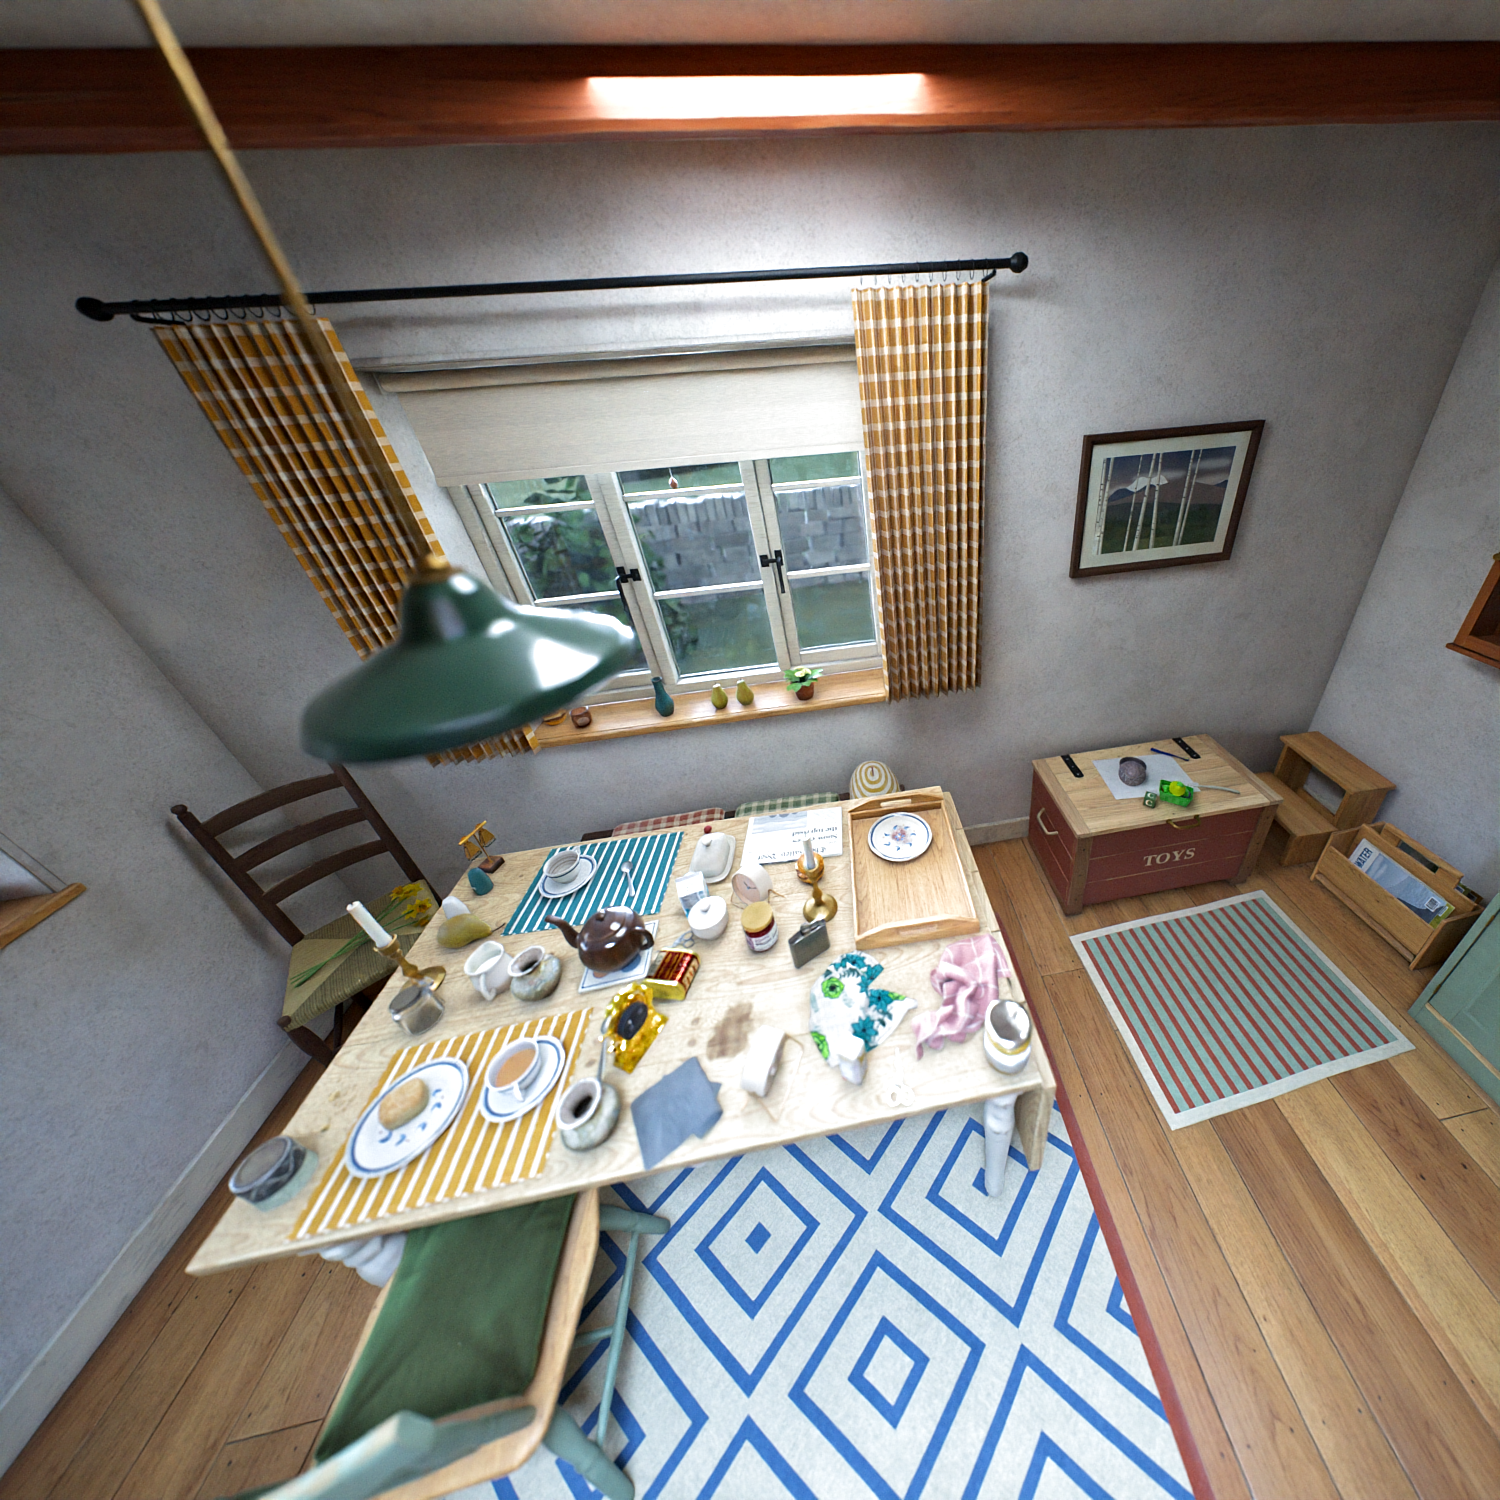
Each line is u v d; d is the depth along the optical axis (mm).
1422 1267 1243
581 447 1561
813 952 1214
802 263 1338
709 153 1215
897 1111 956
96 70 794
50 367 1216
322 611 1553
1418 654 1946
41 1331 1199
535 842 2074
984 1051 1031
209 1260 842
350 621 1479
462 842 1432
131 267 1160
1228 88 1011
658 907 1370
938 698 2045
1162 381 1611
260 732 1697
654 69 882
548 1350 931
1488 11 944
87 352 1214
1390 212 1488
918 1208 1383
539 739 1861
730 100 912
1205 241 1452
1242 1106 1529
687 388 1532
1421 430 1822
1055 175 1333
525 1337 903
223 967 1620
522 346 1330
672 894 1407
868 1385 1144
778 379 1556
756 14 818
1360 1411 1079
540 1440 856
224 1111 1576
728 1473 1061
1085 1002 1812
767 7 805
